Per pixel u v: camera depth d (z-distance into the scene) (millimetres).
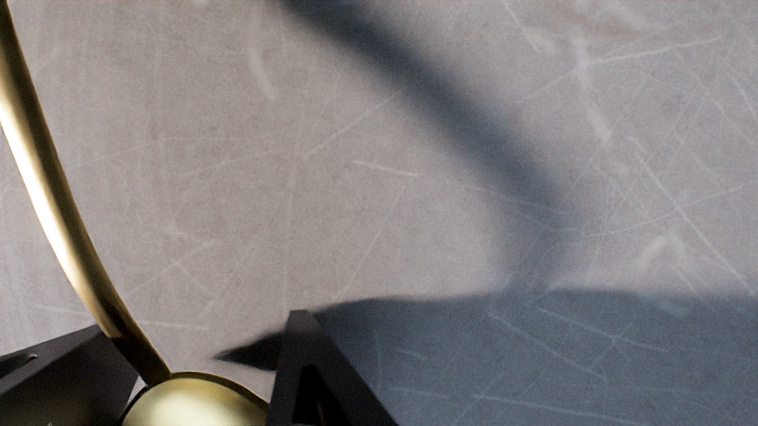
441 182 134
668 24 131
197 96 135
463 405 137
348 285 136
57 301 139
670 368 135
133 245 138
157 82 136
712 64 131
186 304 138
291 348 112
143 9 135
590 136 133
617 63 132
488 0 132
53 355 105
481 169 134
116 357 123
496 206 134
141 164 137
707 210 133
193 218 137
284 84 135
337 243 136
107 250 138
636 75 132
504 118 133
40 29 136
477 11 132
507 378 136
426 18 133
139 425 124
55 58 136
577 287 135
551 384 136
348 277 136
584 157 133
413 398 137
